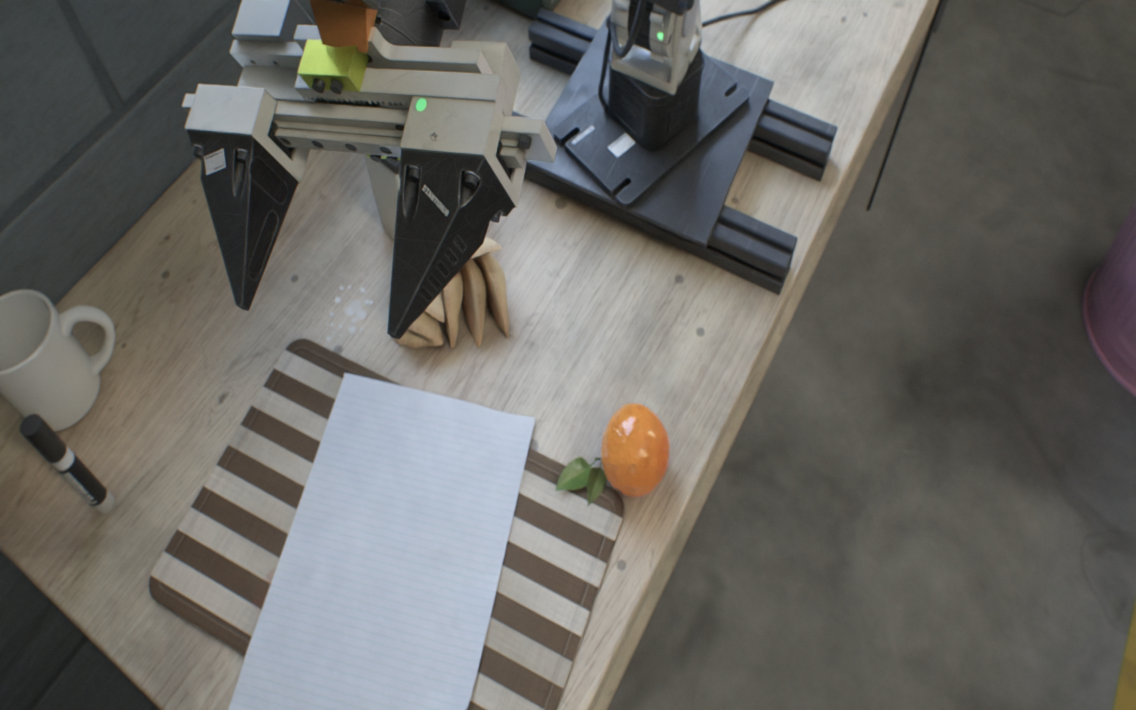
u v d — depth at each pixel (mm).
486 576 754
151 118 931
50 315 814
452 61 358
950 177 2181
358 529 777
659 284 907
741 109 960
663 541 772
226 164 391
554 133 934
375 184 884
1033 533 1727
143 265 929
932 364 1919
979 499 1764
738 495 1776
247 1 402
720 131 946
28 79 795
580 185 912
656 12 789
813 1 1120
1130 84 2329
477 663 715
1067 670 1599
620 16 811
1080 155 2210
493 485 796
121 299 907
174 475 809
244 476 804
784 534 1734
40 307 807
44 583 761
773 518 1751
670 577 1695
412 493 793
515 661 720
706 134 931
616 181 900
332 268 923
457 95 351
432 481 798
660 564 779
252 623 738
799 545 1722
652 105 873
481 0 1130
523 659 720
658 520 781
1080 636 1629
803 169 970
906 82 2347
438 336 867
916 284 2024
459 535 773
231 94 394
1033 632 1633
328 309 898
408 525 778
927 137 2248
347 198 970
